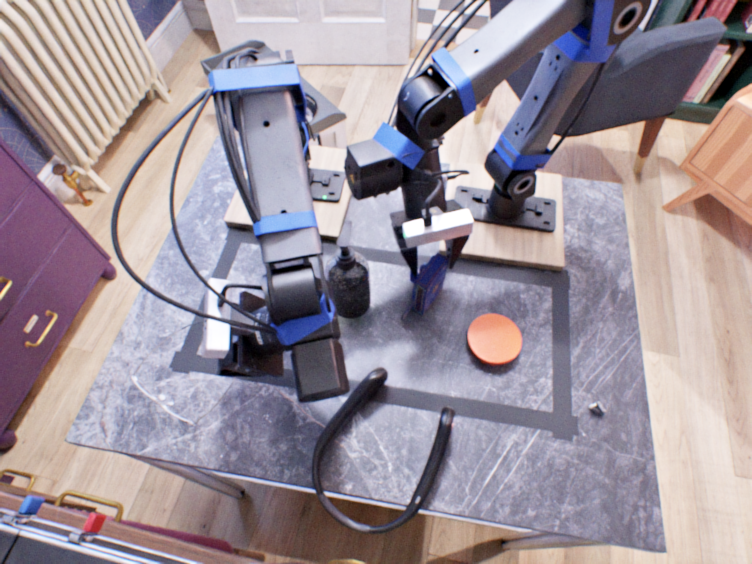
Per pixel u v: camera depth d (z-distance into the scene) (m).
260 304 0.614
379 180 0.607
